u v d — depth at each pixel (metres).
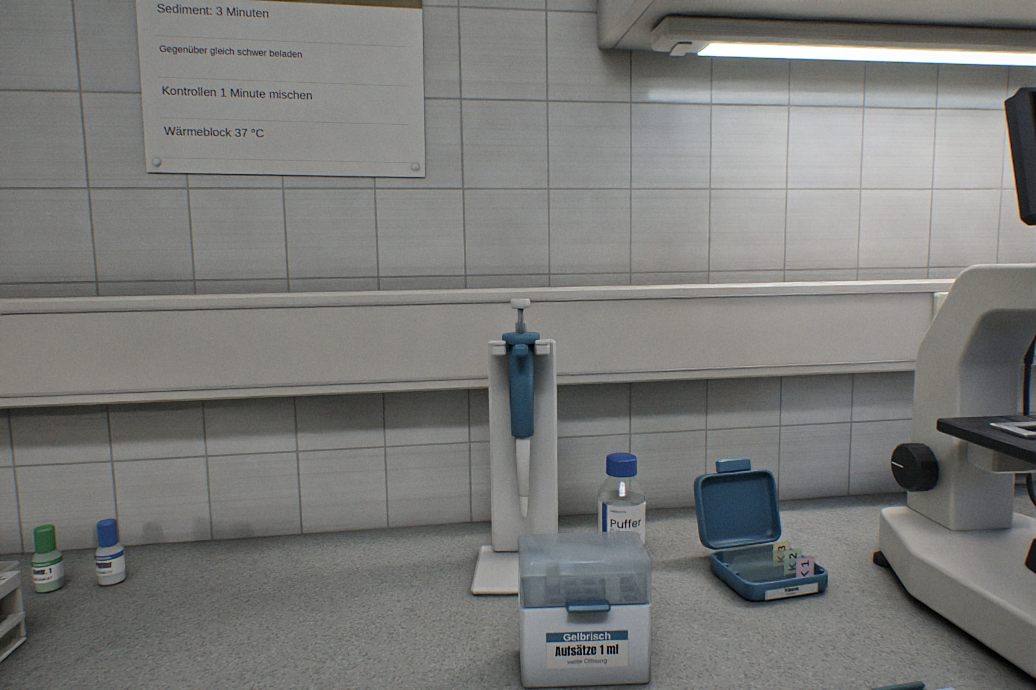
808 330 0.787
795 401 0.855
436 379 0.728
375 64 0.736
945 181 0.852
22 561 0.720
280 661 0.528
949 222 0.859
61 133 0.700
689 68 0.789
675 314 0.761
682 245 0.811
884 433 0.878
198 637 0.565
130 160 0.712
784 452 0.860
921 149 0.842
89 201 0.711
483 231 0.774
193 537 0.764
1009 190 0.866
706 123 0.799
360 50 0.732
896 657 0.520
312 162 0.737
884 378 0.870
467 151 0.762
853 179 0.834
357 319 0.711
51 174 0.703
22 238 0.706
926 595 0.577
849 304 0.791
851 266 0.846
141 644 0.555
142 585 0.660
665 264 0.810
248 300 0.693
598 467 0.826
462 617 0.590
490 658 0.528
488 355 0.682
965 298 0.606
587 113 0.777
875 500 0.863
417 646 0.546
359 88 0.736
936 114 0.840
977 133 0.851
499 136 0.765
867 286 0.792
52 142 0.700
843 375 0.861
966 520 0.632
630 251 0.802
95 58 0.697
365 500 0.789
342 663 0.524
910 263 0.857
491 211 0.773
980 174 0.858
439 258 0.771
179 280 0.733
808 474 0.869
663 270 0.811
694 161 0.802
